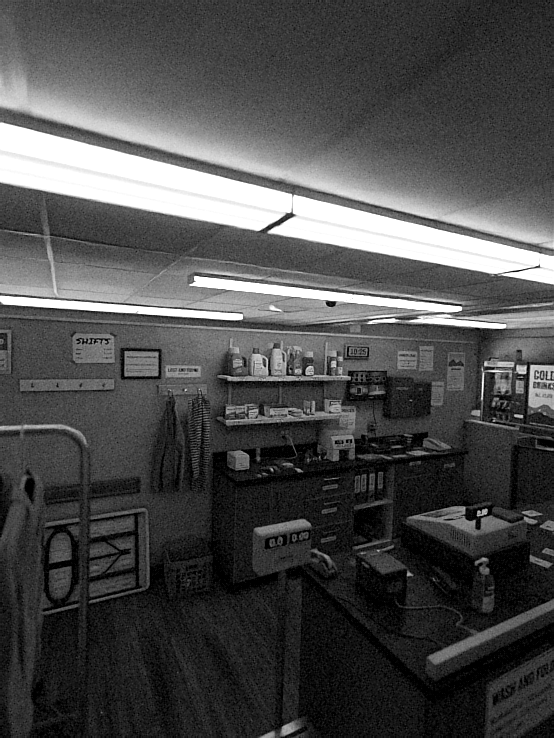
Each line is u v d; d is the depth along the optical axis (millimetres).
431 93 744
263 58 666
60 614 2818
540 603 1575
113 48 655
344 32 609
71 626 2701
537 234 1561
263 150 966
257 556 1483
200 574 3089
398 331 8074
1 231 1719
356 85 727
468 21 586
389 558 1633
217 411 3469
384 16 580
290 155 988
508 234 1570
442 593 1618
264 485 3134
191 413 3279
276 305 4021
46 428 986
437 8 565
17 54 675
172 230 1633
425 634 1377
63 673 2316
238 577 3073
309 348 3871
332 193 1211
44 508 1183
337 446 3616
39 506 1127
